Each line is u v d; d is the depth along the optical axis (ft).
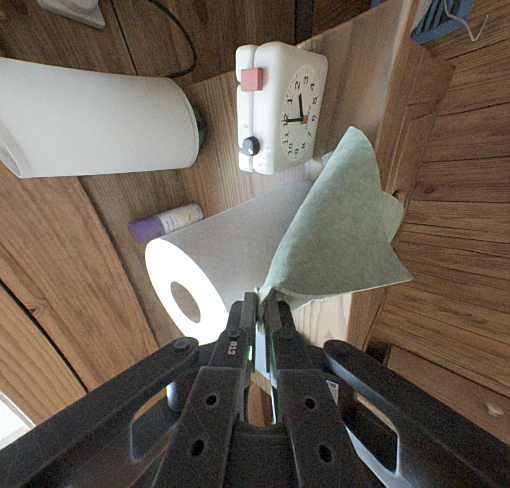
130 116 0.931
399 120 1.142
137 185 1.532
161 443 0.235
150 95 0.994
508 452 0.177
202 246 0.540
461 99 2.214
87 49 1.253
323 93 0.868
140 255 1.654
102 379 1.635
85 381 1.596
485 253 2.541
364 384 0.215
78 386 1.573
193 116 1.112
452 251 2.685
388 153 1.163
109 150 0.919
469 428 0.187
